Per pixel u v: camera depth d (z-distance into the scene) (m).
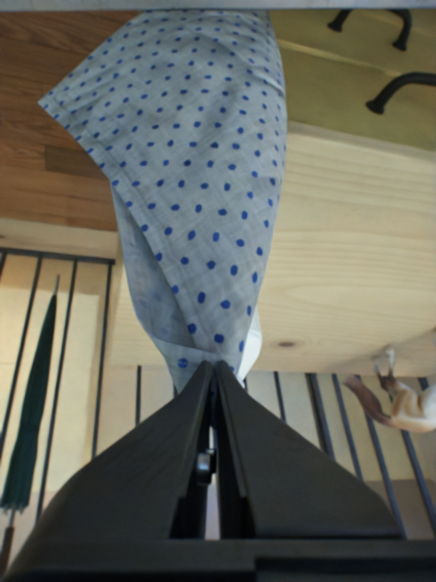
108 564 0.051
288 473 0.071
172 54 0.227
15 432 1.848
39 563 0.051
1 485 1.722
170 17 0.248
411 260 0.475
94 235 1.341
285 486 0.067
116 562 0.052
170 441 0.081
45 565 0.051
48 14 0.832
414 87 0.497
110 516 0.060
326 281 0.495
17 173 1.131
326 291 0.512
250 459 0.075
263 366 0.674
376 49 0.534
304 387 2.377
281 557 0.053
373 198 0.391
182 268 0.160
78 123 0.222
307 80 0.430
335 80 0.449
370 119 0.419
